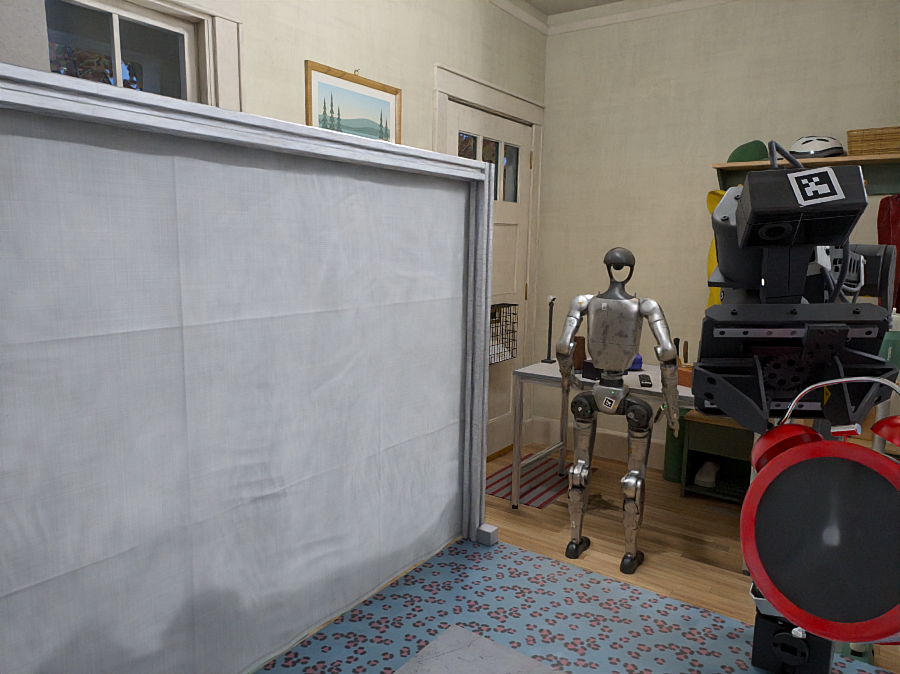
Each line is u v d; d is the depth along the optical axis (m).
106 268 0.606
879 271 0.827
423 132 3.090
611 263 2.522
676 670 0.821
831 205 0.404
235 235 0.719
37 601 0.589
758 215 0.417
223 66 2.159
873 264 0.830
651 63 3.652
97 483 0.619
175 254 0.661
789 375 0.459
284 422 0.803
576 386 2.866
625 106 3.761
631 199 3.803
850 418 0.405
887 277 0.834
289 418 0.810
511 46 3.661
